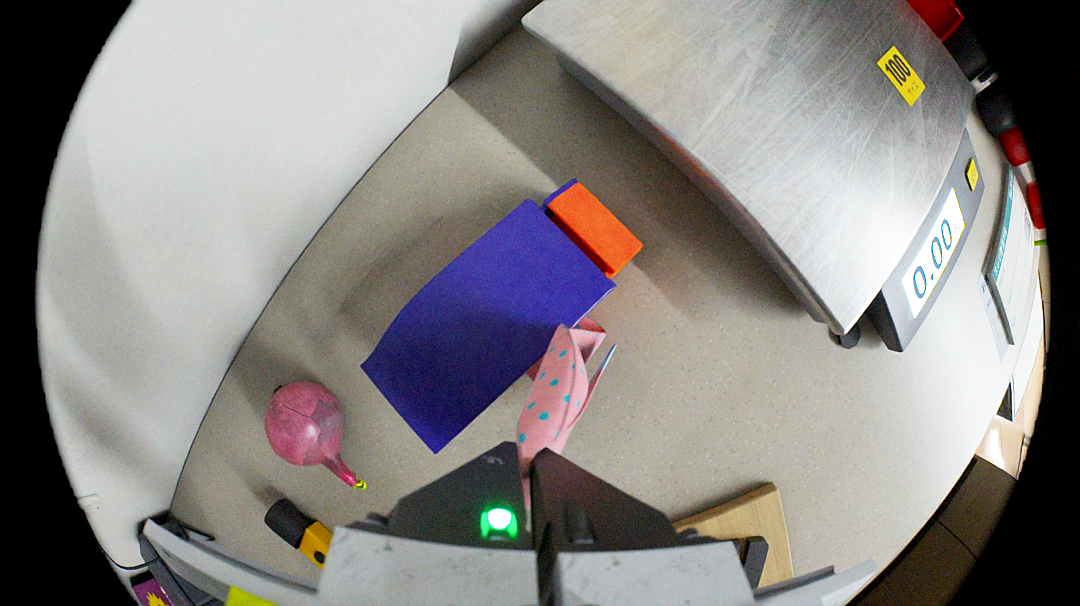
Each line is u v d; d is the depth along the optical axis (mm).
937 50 181
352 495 353
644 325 307
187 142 170
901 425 267
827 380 283
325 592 59
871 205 208
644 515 101
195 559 58
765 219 221
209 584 60
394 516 86
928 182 197
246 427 376
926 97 191
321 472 358
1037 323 433
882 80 200
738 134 223
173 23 100
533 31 246
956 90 180
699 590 72
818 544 280
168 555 56
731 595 71
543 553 100
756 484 293
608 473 313
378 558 71
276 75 193
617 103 280
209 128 178
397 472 343
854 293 212
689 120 228
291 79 205
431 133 333
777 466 290
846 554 274
